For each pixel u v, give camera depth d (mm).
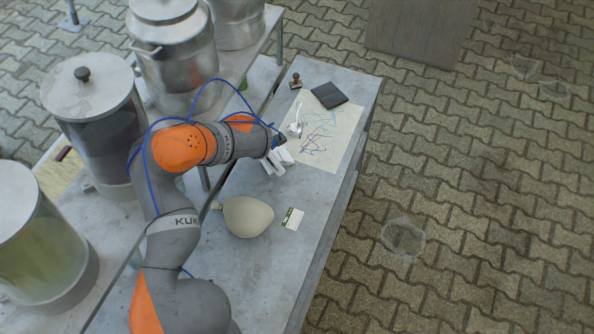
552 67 3444
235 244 1659
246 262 1621
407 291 2458
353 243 2610
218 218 1717
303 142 1922
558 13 3810
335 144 1919
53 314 1267
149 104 1682
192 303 1092
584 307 2422
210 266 1611
